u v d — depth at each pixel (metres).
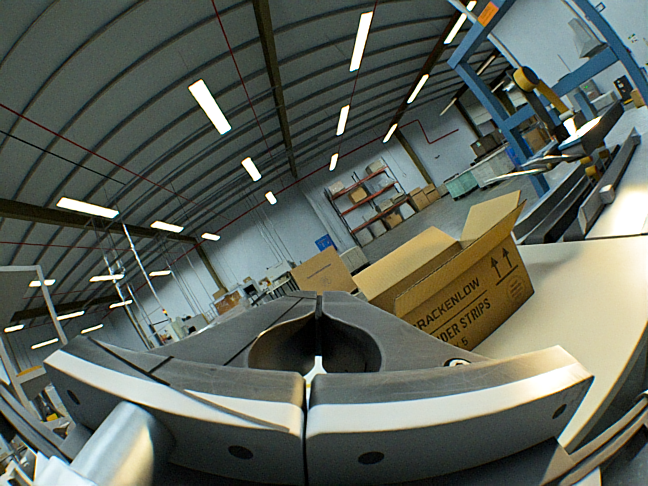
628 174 0.433
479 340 0.416
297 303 0.084
